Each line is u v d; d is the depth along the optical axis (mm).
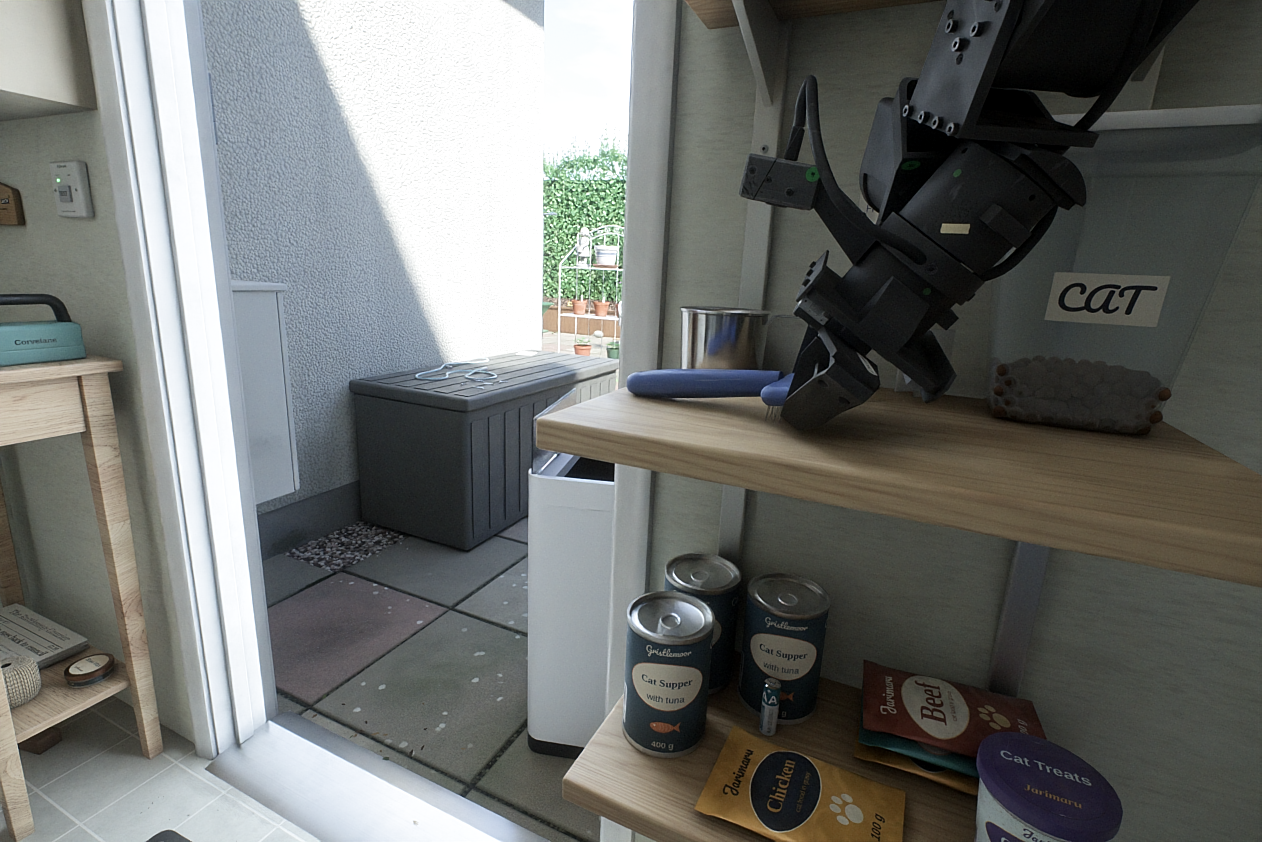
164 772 1151
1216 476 306
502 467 2184
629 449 336
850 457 309
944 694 508
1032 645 524
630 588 673
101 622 1296
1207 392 441
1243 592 455
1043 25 245
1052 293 373
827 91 508
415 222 2356
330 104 1960
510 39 2715
